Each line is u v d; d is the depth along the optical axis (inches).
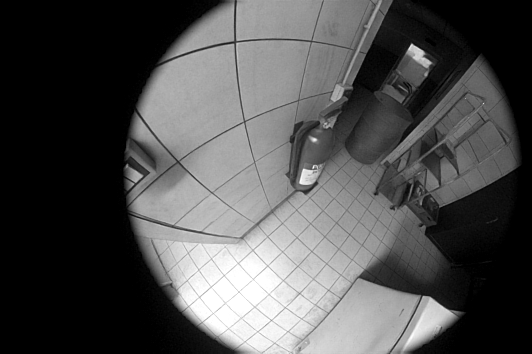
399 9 54.85
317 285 37.99
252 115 11.87
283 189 38.86
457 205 50.34
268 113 13.52
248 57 6.80
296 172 23.63
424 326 10.71
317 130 17.07
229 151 12.58
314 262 42.43
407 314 14.93
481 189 38.68
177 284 19.96
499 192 26.88
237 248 36.84
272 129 16.24
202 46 3.71
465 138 35.96
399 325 13.68
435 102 44.53
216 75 6.02
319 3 5.70
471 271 44.57
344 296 36.13
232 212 22.17
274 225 45.46
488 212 28.71
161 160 5.83
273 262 38.50
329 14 7.23
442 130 44.23
